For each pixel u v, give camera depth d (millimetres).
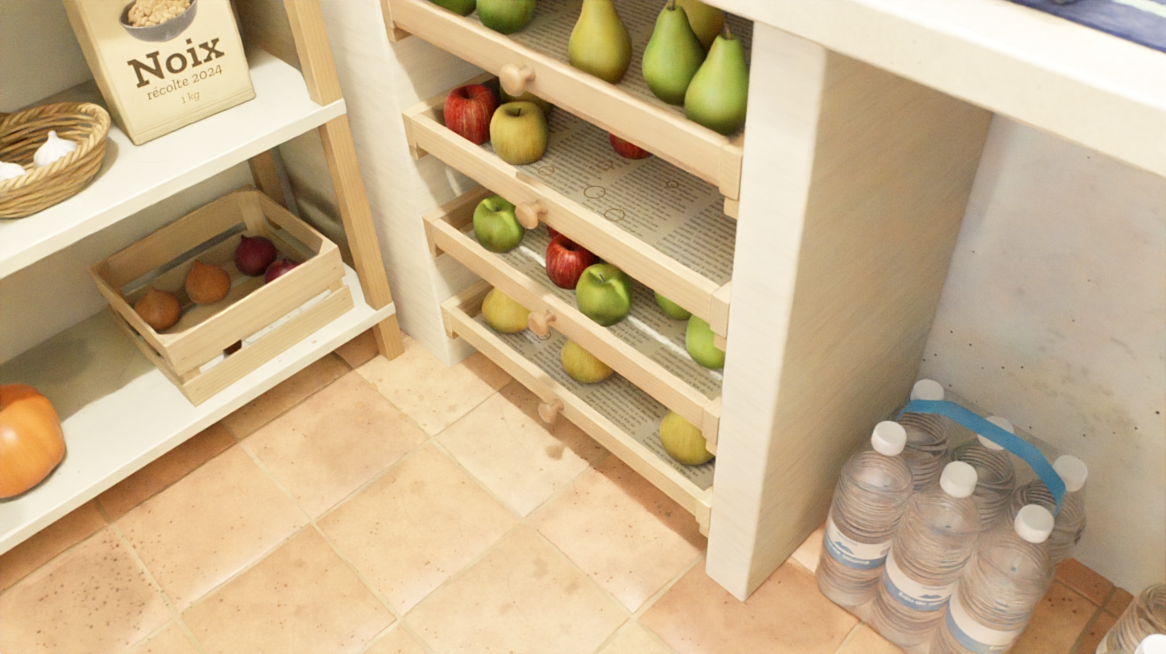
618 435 1259
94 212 1089
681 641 1197
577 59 950
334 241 1669
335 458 1442
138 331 1373
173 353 1293
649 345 1188
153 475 1430
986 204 1077
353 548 1321
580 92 922
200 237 1541
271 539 1336
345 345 1629
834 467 1221
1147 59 533
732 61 841
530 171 1176
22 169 1111
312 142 1503
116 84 1131
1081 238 1008
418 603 1256
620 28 940
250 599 1265
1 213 1076
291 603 1259
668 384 1087
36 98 1306
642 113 870
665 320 1220
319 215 1657
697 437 1226
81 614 1255
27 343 1477
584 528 1331
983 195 1074
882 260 972
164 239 1492
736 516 1122
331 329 1482
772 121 751
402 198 1357
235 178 1611
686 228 1077
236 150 1183
